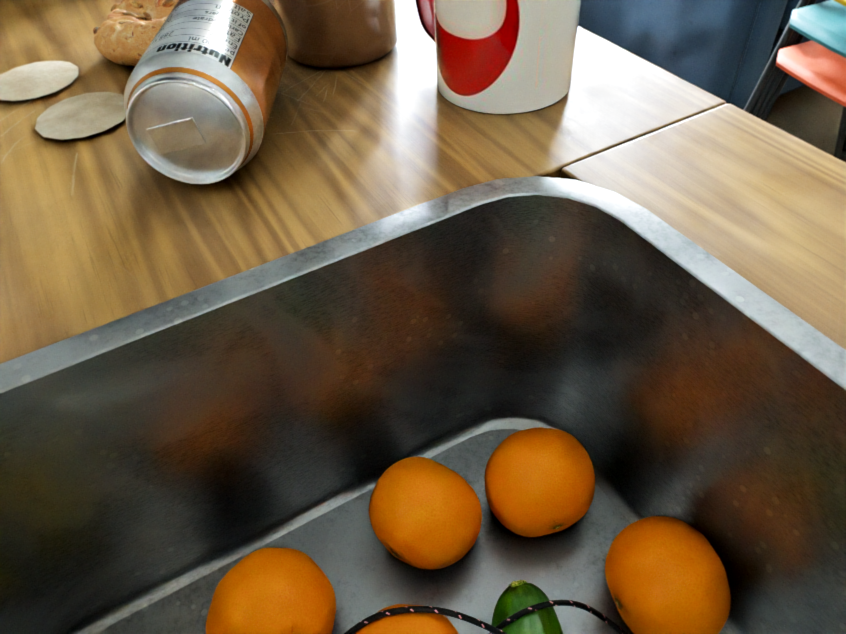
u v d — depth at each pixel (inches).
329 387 13.25
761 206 12.09
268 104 13.21
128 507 12.36
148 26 16.40
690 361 11.60
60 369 10.09
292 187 13.25
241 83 12.15
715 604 11.46
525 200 12.71
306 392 13.01
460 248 12.90
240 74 12.20
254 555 12.31
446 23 14.12
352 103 15.57
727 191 12.46
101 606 13.52
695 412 11.92
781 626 11.83
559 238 13.11
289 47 16.90
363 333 12.88
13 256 12.13
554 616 12.24
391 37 17.00
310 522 14.98
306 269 11.38
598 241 12.60
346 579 14.02
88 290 11.37
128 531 12.71
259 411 12.66
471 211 12.50
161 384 11.18
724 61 70.62
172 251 12.00
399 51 17.43
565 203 12.60
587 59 16.57
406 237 12.05
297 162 13.89
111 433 11.23
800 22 51.84
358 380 13.56
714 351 11.02
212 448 12.59
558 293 13.93
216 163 12.81
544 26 13.57
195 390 11.61
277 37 14.39
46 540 11.83
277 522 14.81
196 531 13.68
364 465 15.28
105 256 12.00
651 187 12.66
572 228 12.83
